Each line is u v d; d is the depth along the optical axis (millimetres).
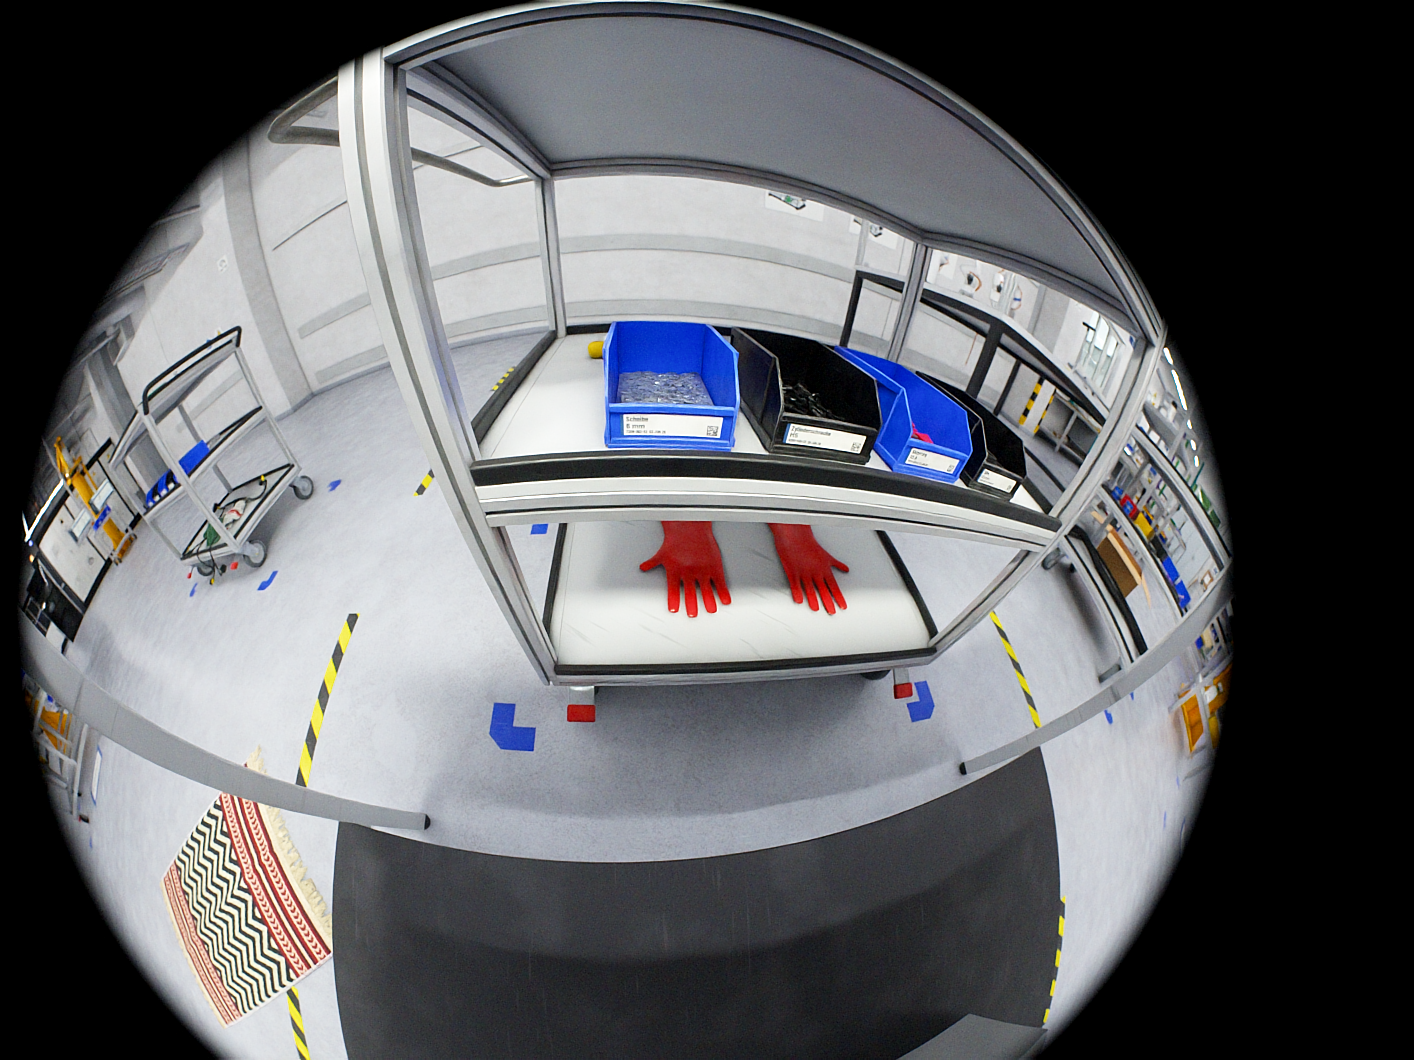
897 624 549
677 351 318
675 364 331
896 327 449
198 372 422
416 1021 180
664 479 236
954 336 2156
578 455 223
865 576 618
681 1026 208
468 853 340
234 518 874
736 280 2326
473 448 230
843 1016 178
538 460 223
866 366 250
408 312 127
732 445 253
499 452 267
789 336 290
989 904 209
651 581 617
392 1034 153
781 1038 177
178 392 455
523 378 379
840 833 338
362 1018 156
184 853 297
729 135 148
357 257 1680
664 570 631
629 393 295
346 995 174
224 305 1106
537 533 987
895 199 175
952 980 153
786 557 632
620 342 312
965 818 308
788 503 249
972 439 232
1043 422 2465
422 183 1239
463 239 1869
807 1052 152
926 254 280
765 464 222
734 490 242
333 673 723
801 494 241
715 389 281
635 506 265
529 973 252
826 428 235
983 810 306
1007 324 477
